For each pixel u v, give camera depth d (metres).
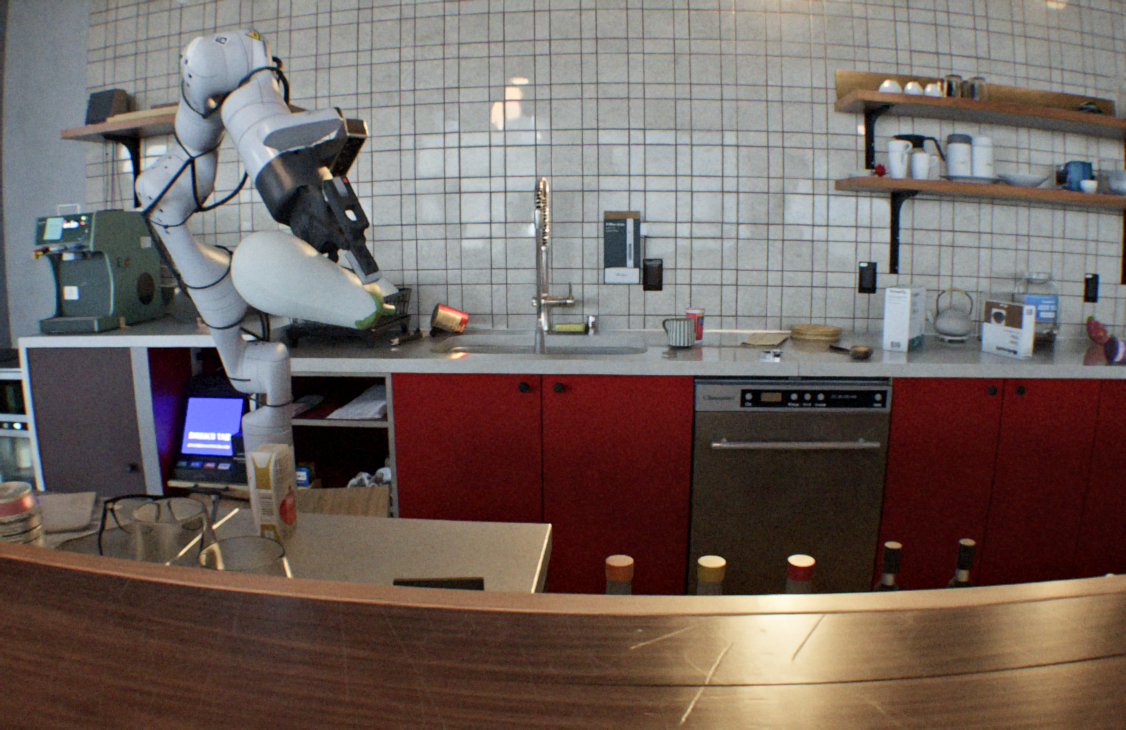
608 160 2.784
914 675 0.257
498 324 2.929
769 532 2.308
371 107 2.829
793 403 2.227
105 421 2.460
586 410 2.309
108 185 2.981
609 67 2.722
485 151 2.820
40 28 2.893
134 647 0.278
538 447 2.343
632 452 2.318
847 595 0.326
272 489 0.843
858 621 0.302
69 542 0.821
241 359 1.348
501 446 2.353
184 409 2.604
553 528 2.384
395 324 2.701
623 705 0.254
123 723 0.228
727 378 2.277
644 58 2.705
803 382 2.256
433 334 2.757
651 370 2.245
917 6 2.560
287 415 1.397
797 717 0.240
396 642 0.296
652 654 0.287
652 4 2.665
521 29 2.726
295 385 2.619
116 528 0.874
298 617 0.313
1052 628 0.276
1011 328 2.244
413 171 2.857
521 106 2.778
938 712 0.233
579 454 2.335
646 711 0.250
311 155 0.775
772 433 2.254
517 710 0.252
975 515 2.250
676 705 0.252
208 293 1.173
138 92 2.899
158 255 2.854
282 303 0.696
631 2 2.671
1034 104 2.543
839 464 2.251
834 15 2.605
